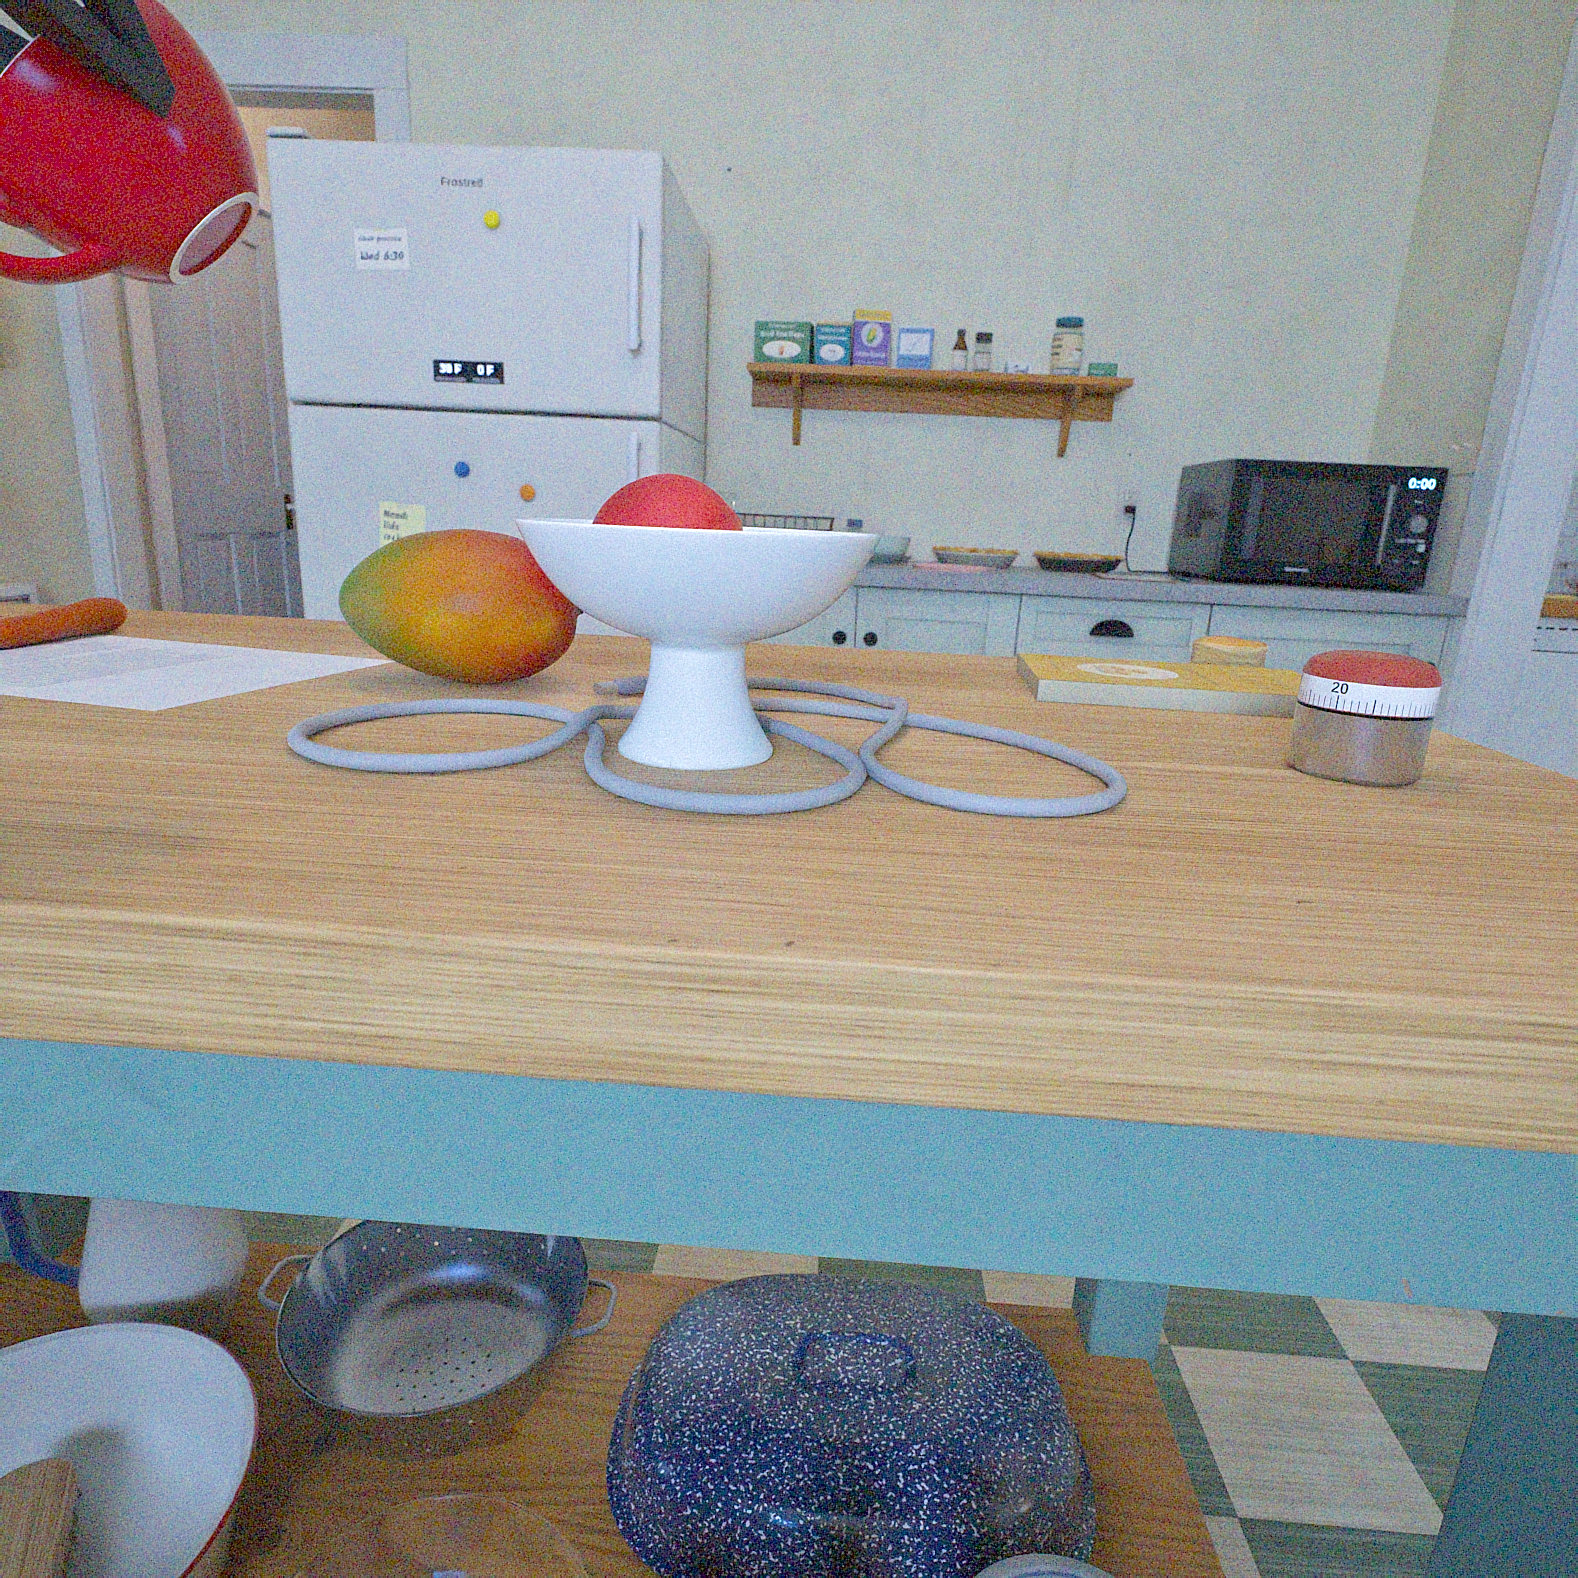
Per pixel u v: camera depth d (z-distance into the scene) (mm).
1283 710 664
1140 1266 352
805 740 505
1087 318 2662
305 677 639
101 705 531
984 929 292
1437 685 479
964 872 340
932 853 358
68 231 321
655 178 1932
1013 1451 782
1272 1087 270
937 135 2569
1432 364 2436
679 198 2133
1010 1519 741
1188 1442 1144
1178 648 2312
